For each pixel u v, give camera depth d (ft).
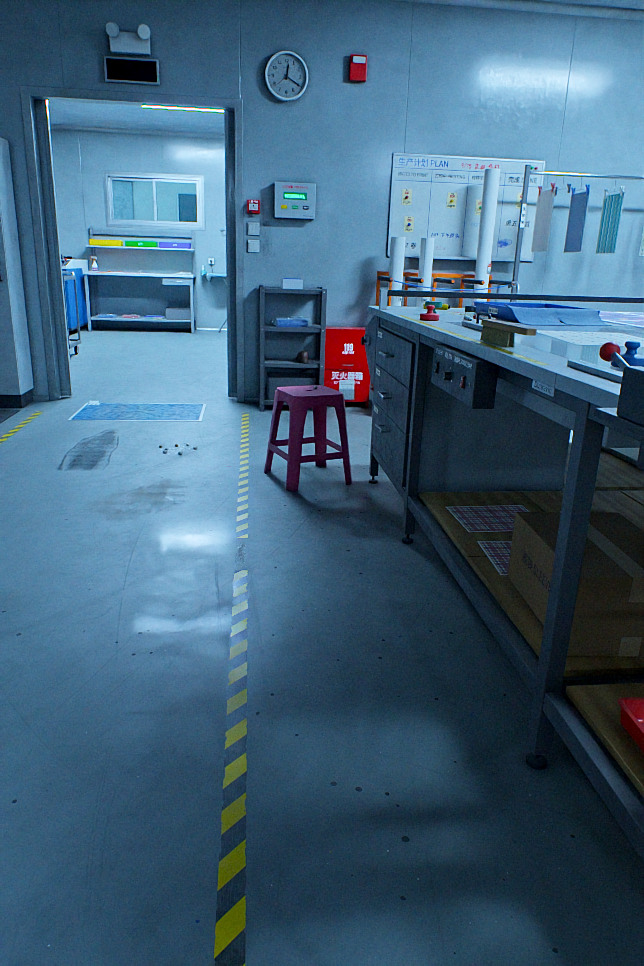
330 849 4.202
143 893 3.868
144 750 4.994
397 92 15.710
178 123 30.429
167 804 4.506
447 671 6.102
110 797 4.548
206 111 27.794
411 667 6.144
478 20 15.438
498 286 16.936
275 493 10.666
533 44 15.723
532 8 15.473
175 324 35.324
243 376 17.346
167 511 9.749
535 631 5.398
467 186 16.494
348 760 4.963
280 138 15.730
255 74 15.263
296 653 6.304
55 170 32.459
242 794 4.611
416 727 5.344
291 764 4.904
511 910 3.841
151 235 33.719
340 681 5.902
